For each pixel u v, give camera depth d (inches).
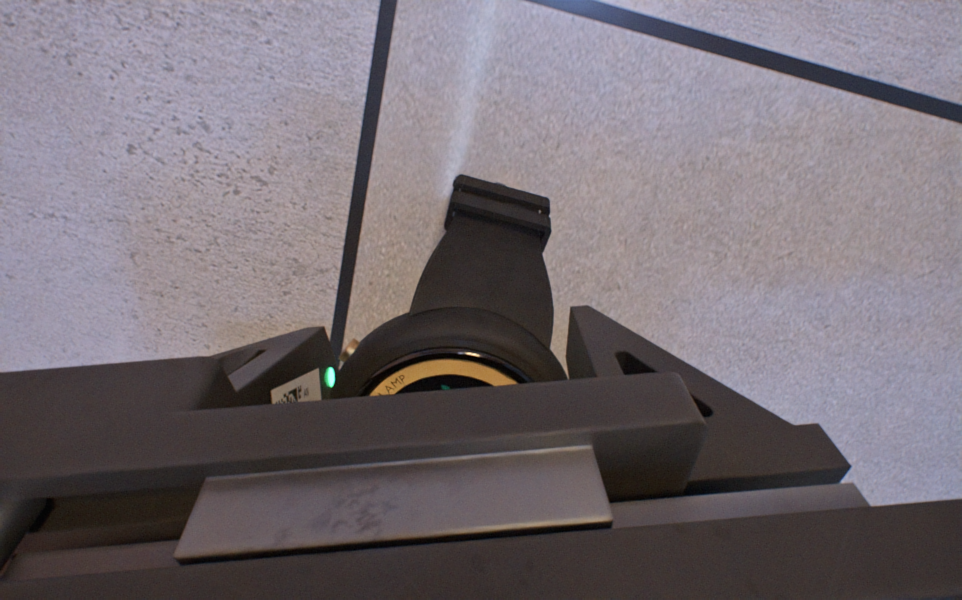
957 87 4.85
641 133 5.03
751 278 5.58
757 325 5.78
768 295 5.65
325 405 2.07
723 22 4.66
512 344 3.33
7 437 2.02
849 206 5.28
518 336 3.38
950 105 4.91
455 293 3.54
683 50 4.75
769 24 4.67
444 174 5.18
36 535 2.13
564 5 4.62
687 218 5.34
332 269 5.57
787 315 5.74
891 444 6.38
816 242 5.42
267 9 4.65
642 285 5.61
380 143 5.08
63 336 5.89
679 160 5.12
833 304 5.68
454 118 4.98
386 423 1.97
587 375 3.75
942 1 4.59
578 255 5.49
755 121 4.98
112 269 5.58
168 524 2.14
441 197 5.27
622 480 2.14
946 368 5.97
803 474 2.80
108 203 5.31
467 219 4.17
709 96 4.90
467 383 3.43
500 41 4.73
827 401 6.15
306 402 2.09
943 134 5.01
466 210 4.06
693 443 1.99
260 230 5.41
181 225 5.40
